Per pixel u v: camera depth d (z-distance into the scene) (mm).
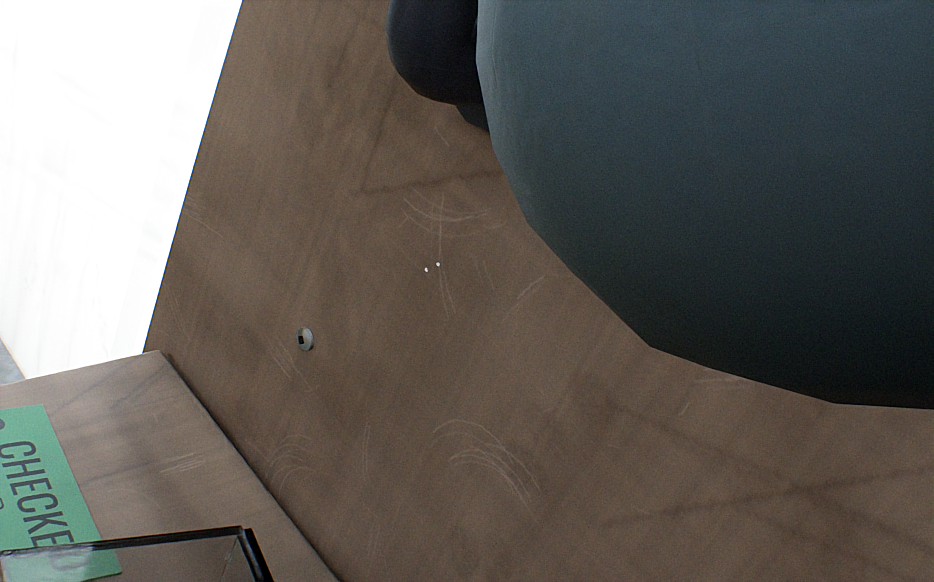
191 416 475
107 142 1238
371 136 383
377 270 392
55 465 422
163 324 507
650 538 325
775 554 295
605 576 340
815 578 287
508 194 343
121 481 430
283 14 407
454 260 364
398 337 390
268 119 424
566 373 338
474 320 362
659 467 318
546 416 347
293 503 455
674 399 311
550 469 349
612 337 323
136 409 465
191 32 1081
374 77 377
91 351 1352
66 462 425
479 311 360
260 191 435
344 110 391
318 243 414
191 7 1074
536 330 344
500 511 368
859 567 277
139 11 1145
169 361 508
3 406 437
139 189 1203
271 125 423
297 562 431
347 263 404
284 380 444
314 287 420
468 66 304
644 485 323
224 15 1037
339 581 433
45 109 1341
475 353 364
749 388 293
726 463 302
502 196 345
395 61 303
